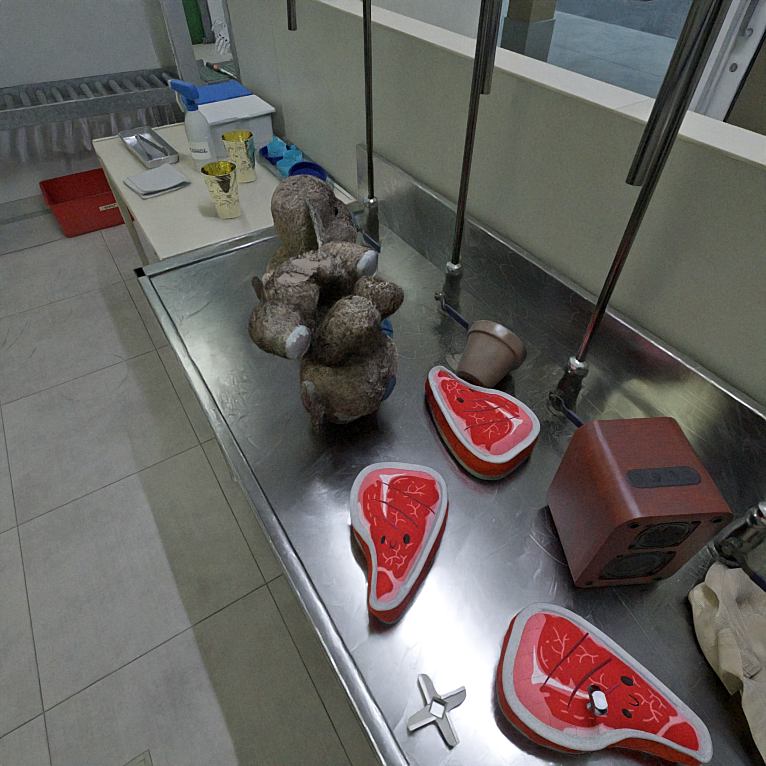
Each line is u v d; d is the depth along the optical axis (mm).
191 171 1568
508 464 755
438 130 1025
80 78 2652
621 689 531
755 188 586
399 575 617
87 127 2837
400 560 627
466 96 921
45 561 1513
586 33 5972
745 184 594
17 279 2519
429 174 1109
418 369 947
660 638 624
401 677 594
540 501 755
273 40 1503
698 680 592
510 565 687
